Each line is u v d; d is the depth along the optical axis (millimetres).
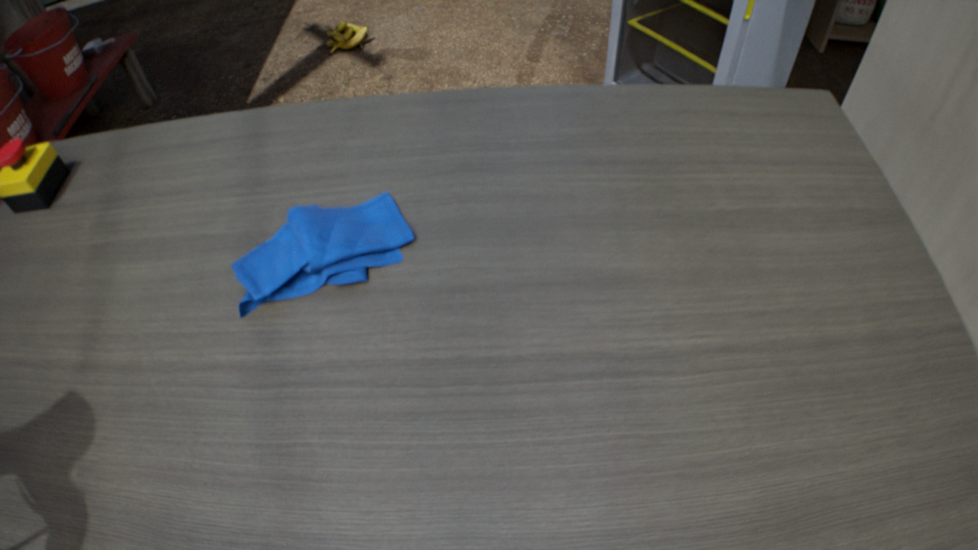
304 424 393
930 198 716
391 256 481
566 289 454
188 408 402
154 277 483
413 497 359
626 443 374
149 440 385
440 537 342
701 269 460
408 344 430
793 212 495
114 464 372
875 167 531
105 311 462
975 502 316
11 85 1300
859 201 501
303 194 536
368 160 560
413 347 428
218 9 2608
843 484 341
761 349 411
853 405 376
